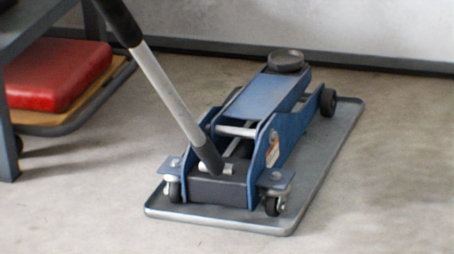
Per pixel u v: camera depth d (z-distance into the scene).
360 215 2.128
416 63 2.566
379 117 2.442
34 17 2.354
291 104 2.320
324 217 2.131
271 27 2.651
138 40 1.706
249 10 2.651
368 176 2.243
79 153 2.399
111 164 2.351
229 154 2.347
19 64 2.431
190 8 2.702
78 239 2.125
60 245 2.112
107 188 2.272
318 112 2.473
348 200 2.175
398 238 2.057
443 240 2.042
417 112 2.449
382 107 2.479
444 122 2.404
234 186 2.100
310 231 2.095
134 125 2.487
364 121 2.432
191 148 2.144
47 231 2.155
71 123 2.294
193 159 2.159
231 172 2.090
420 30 2.529
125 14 1.654
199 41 2.731
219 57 2.749
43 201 2.247
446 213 2.114
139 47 1.726
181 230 2.127
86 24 2.594
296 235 2.087
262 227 2.086
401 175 2.238
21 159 2.394
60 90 2.325
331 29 2.602
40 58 2.450
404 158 2.291
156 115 2.519
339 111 2.471
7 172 2.305
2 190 2.293
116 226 2.153
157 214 2.155
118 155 2.381
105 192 2.260
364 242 2.054
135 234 2.126
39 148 2.429
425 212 2.122
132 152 2.387
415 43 2.547
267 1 2.625
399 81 2.578
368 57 2.599
